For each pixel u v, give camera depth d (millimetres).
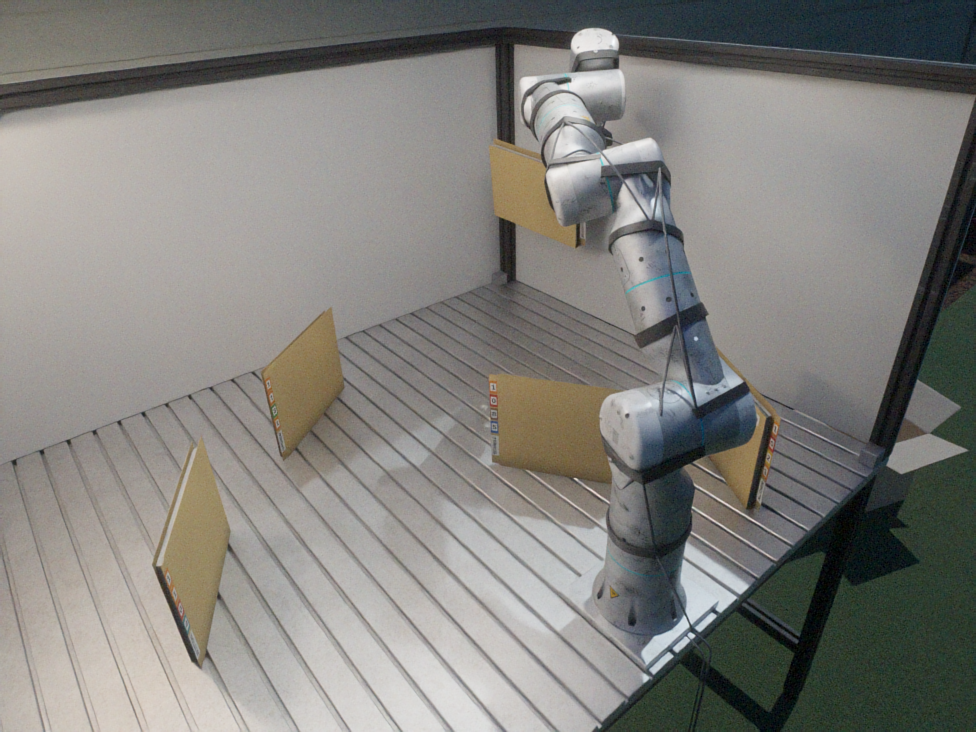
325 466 1508
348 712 1010
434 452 1542
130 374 1658
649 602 1077
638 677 1045
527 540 1300
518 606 1168
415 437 1596
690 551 1263
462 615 1155
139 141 1478
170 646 1116
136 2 1535
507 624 1137
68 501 1431
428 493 1423
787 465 1463
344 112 1756
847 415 1534
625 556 1050
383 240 1982
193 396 1769
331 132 1754
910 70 1171
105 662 1092
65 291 1496
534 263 2234
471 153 2065
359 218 1903
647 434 907
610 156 1050
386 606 1176
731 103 1499
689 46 1488
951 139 1191
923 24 4374
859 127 1306
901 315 1365
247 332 1817
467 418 1650
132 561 1280
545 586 1203
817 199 1420
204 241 1652
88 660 1096
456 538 1318
